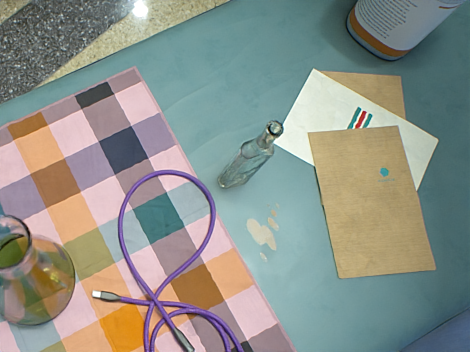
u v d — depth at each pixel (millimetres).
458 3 581
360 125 668
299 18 714
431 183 649
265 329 593
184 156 652
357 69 693
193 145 657
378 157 654
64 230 620
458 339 978
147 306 598
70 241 617
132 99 673
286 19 714
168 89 679
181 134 661
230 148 658
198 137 660
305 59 696
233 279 609
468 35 712
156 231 621
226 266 613
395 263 618
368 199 637
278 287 608
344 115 671
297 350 588
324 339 592
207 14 719
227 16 714
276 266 615
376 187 642
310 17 715
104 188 638
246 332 591
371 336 594
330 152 654
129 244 617
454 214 638
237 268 613
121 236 613
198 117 668
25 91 1507
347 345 590
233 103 675
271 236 624
